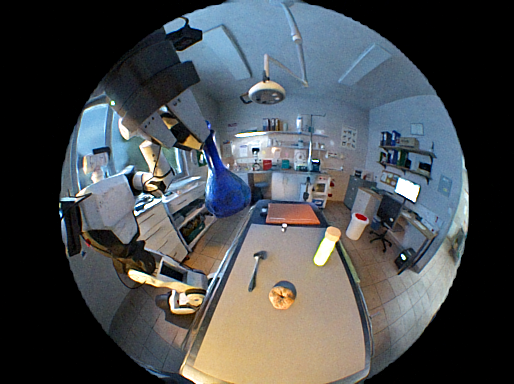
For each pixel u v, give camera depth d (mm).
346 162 2161
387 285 524
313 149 2207
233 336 159
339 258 413
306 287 316
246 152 2501
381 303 390
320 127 1933
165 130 90
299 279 353
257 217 796
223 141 2443
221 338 145
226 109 2022
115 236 126
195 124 79
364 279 745
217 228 1800
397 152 899
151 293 536
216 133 2218
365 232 1474
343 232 1576
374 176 1749
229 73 942
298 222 700
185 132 152
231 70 840
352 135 1811
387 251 952
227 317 216
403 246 806
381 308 342
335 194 2601
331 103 1573
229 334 163
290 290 296
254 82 1297
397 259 683
